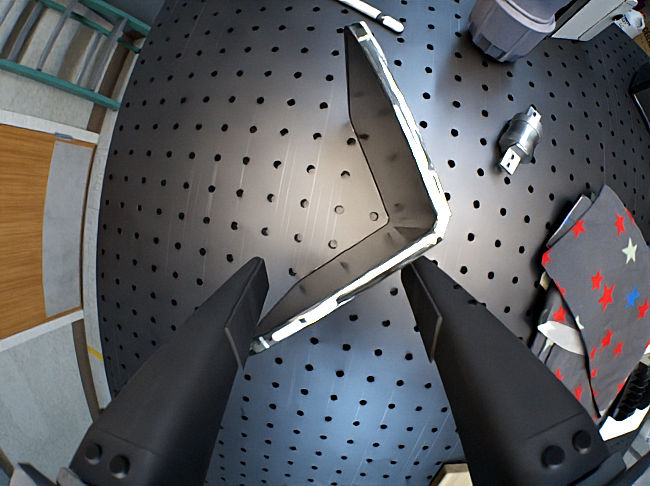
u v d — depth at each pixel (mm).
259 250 213
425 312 78
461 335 59
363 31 78
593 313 158
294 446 229
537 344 188
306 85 197
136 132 214
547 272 175
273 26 194
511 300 198
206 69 203
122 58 983
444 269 201
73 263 1063
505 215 192
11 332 622
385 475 229
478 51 179
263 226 211
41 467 557
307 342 216
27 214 710
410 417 215
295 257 211
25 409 611
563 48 164
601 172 175
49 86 620
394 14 183
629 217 142
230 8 194
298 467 232
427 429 215
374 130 126
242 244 214
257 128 204
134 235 224
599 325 158
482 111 189
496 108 184
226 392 64
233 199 211
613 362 159
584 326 158
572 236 164
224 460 241
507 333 55
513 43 137
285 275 213
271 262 213
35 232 776
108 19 727
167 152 213
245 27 196
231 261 220
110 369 245
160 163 214
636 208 170
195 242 217
